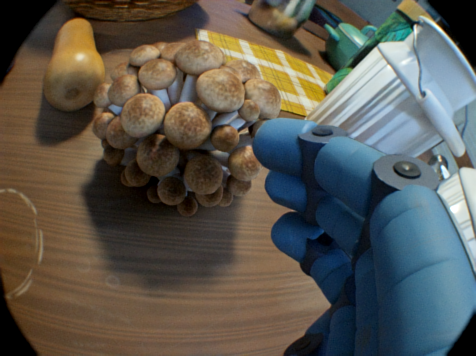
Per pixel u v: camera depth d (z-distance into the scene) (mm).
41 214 118
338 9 739
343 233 52
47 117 146
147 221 155
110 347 104
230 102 97
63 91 126
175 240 158
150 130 94
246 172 117
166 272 145
